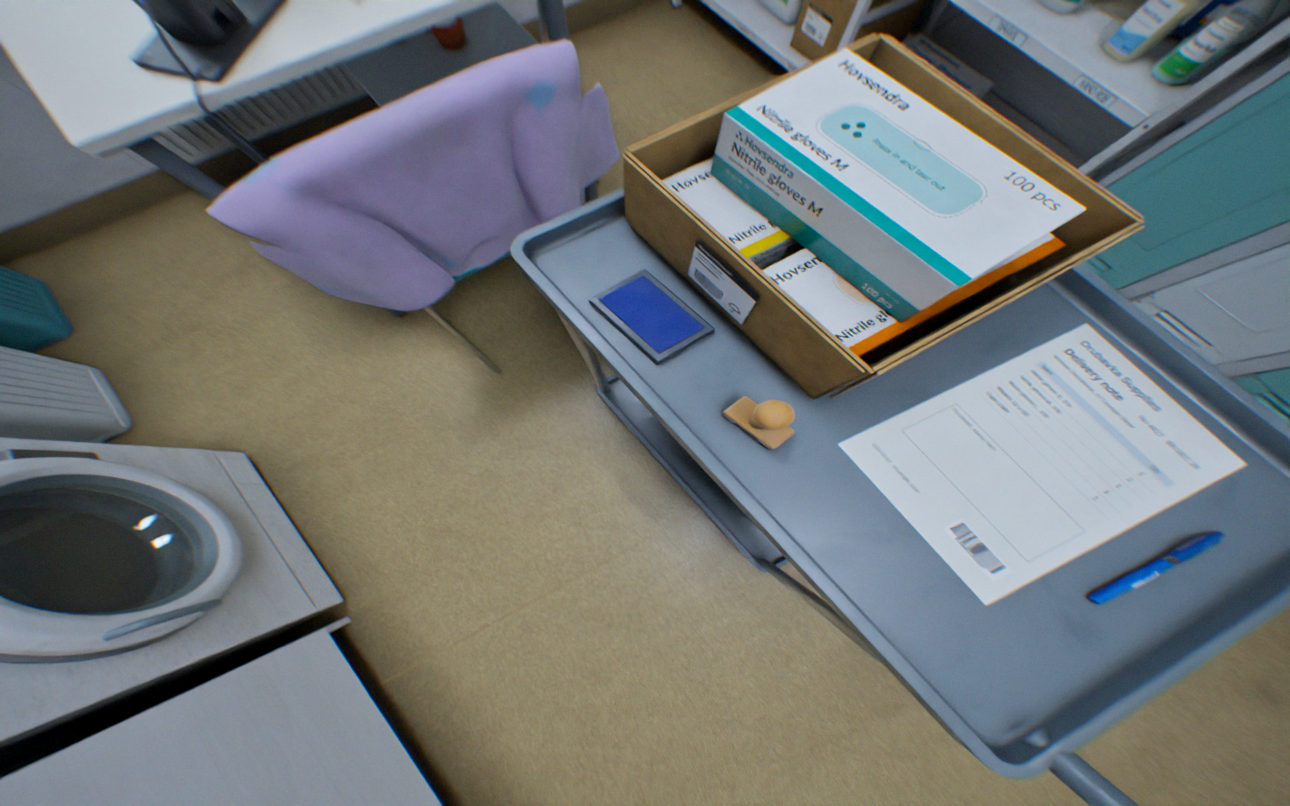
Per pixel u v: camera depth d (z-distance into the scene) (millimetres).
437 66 965
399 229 610
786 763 1032
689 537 1155
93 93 595
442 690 1075
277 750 757
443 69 963
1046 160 350
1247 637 1086
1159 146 815
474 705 1067
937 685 357
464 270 779
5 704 542
